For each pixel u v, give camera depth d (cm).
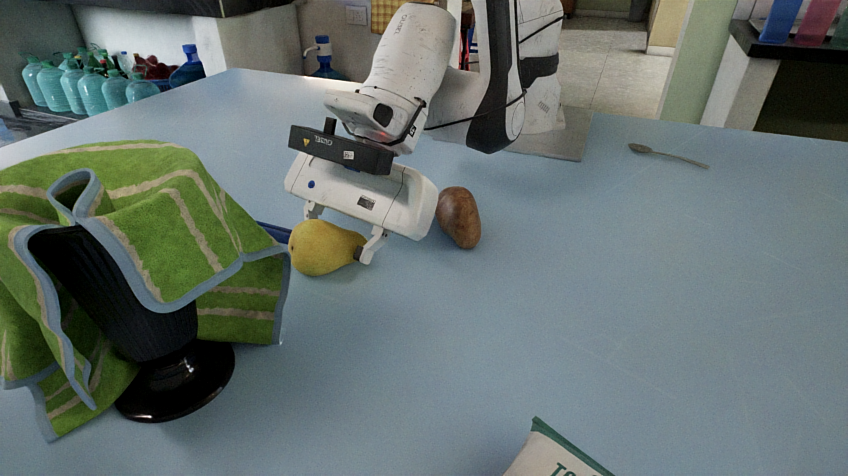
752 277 56.0
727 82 175.9
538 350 46.0
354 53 256.4
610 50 479.1
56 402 39.7
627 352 45.9
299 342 46.6
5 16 284.7
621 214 67.9
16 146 86.0
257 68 237.7
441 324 48.9
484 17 53.3
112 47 321.1
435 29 54.6
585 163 82.3
